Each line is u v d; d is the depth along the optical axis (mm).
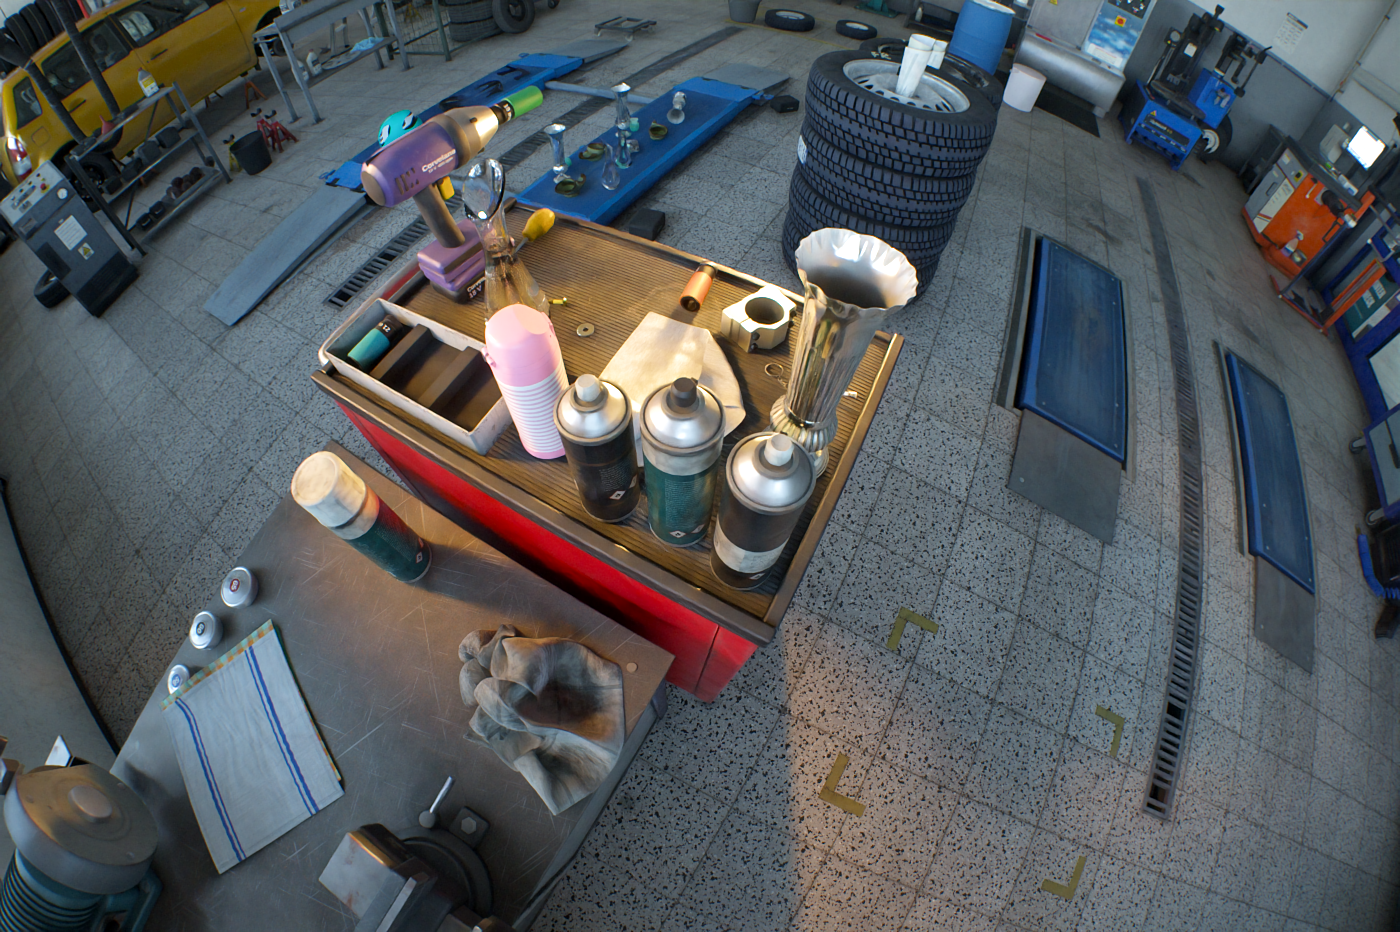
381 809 541
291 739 566
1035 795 1261
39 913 259
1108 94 3440
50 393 1973
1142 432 1869
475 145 577
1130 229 2655
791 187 1938
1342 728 1198
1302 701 1285
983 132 1363
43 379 2033
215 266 2359
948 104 1512
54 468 1731
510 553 915
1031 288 2367
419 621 655
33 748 818
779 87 3177
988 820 1239
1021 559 1608
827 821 1265
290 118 3323
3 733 743
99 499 1657
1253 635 1437
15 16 1801
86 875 302
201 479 1711
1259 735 1253
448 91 3243
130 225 2777
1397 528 1402
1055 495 1712
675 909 1158
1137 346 2117
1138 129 3366
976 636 1494
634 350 689
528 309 480
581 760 581
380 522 557
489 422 594
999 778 1293
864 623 1519
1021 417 1869
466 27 3717
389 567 622
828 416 521
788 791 1305
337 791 543
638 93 3078
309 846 509
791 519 399
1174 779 1230
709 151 2680
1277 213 2580
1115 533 1650
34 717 910
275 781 538
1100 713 1358
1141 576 1570
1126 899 1070
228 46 3006
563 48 3426
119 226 2255
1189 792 1201
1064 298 2193
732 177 2549
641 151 2439
